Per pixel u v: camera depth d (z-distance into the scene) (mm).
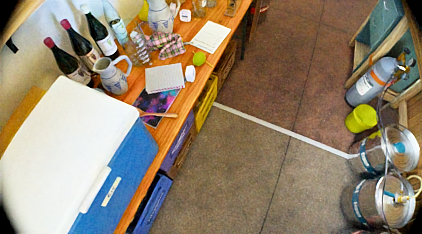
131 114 508
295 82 1880
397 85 1635
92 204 474
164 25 977
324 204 1413
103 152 463
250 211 1402
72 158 454
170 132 838
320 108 1760
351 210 1263
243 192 1458
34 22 692
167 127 848
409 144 1240
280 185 1478
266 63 1978
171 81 941
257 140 1631
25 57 715
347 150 1590
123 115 503
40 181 428
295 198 1436
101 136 479
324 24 2251
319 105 1773
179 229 1350
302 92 1832
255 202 1428
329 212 1387
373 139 1300
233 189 1468
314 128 1677
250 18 2134
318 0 2462
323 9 2379
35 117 501
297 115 1730
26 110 671
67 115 504
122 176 581
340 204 1398
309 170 1524
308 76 1912
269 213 1394
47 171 439
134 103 895
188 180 1495
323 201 1422
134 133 552
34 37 720
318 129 1673
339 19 2304
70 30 739
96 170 449
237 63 1976
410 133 1239
